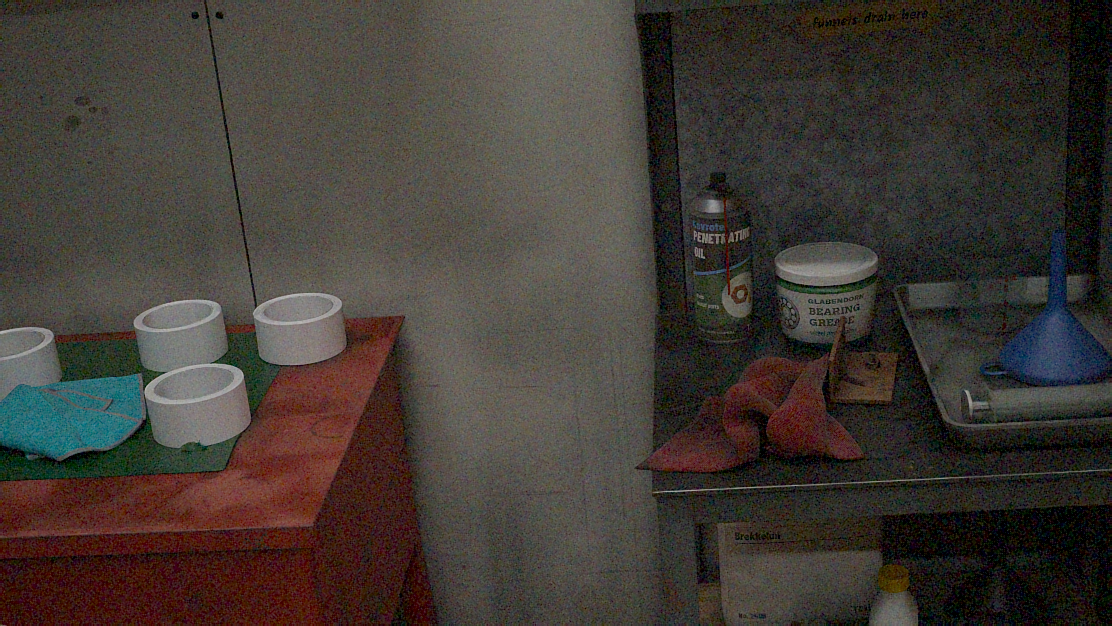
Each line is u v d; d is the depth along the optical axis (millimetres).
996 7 1599
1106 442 1328
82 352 1760
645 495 1865
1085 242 1691
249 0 1671
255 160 1740
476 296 1783
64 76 1719
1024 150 1655
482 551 1911
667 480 1345
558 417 1834
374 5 1664
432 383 1829
